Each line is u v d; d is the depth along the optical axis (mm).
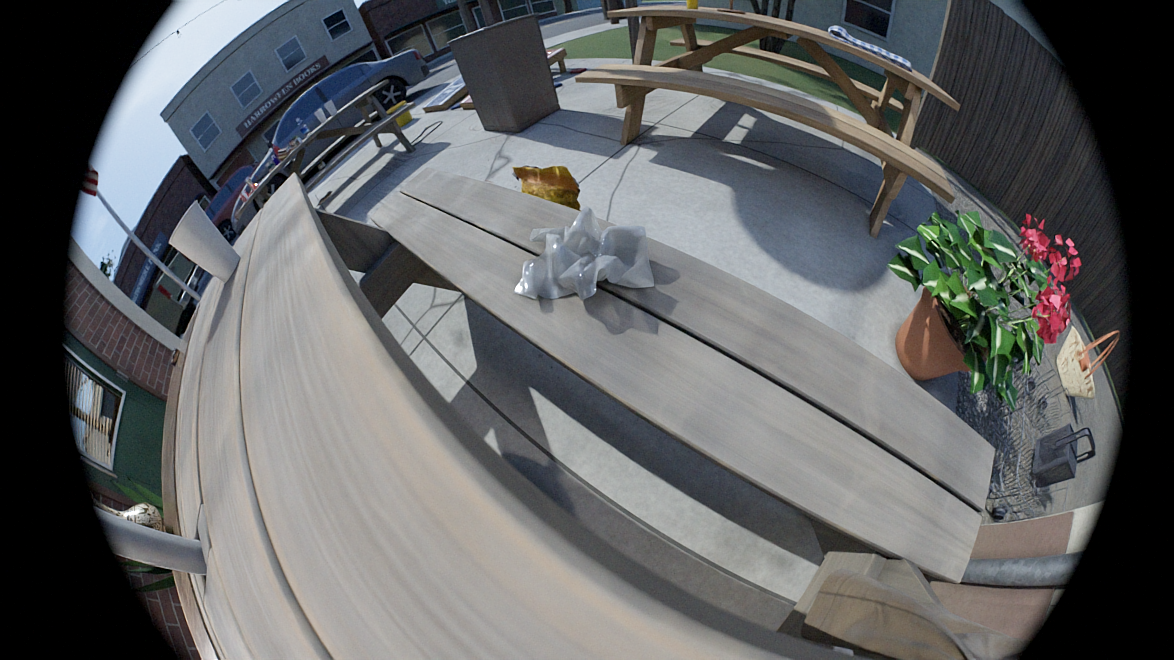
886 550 217
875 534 236
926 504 223
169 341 639
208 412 118
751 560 561
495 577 64
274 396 109
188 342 236
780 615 454
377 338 118
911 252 529
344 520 74
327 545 68
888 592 86
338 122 3070
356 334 116
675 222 1141
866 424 318
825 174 1215
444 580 63
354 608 55
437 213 712
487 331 1020
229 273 262
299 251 186
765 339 414
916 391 314
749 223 1092
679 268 499
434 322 1082
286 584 56
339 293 136
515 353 961
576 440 799
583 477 747
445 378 954
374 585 61
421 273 861
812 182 1188
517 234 603
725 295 460
